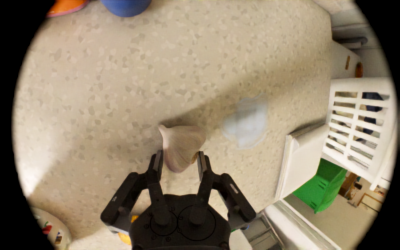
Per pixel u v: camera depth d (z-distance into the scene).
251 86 0.226
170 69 0.174
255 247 1.455
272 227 1.499
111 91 0.154
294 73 0.258
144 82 0.167
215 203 0.274
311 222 1.146
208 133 0.221
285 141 0.303
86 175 0.166
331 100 0.386
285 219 1.348
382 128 0.232
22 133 0.113
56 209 0.154
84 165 0.161
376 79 0.239
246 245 1.205
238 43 0.197
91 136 0.157
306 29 0.242
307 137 0.290
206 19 0.170
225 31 0.184
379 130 0.241
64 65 0.122
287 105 0.273
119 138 0.173
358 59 0.504
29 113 0.114
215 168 0.246
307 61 0.266
